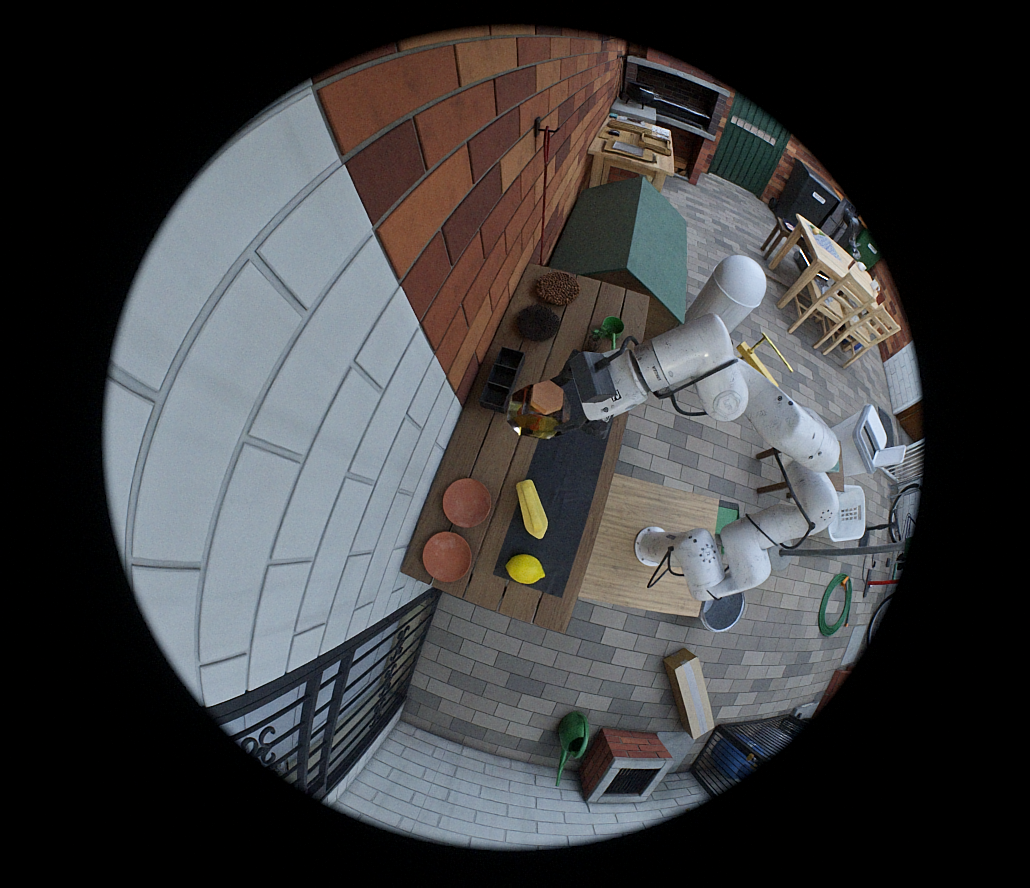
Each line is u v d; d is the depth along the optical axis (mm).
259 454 264
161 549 145
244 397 228
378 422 490
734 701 1214
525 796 881
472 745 1239
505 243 788
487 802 792
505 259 839
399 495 658
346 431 411
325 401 349
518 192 716
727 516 1580
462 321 696
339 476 423
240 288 184
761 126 1603
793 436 354
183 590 168
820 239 1454
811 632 1280
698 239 2286
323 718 763
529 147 644
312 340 295
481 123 396
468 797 805
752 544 496
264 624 296
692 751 1120
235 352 203
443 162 374
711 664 1323
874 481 1550
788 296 1883
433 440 765
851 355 1923
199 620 187
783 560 1463
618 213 1318
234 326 193
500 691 1352
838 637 1207
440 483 846
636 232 1209
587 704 1309
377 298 379
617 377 426
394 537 693
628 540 869
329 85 126
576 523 803
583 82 783
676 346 360
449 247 508
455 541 794
